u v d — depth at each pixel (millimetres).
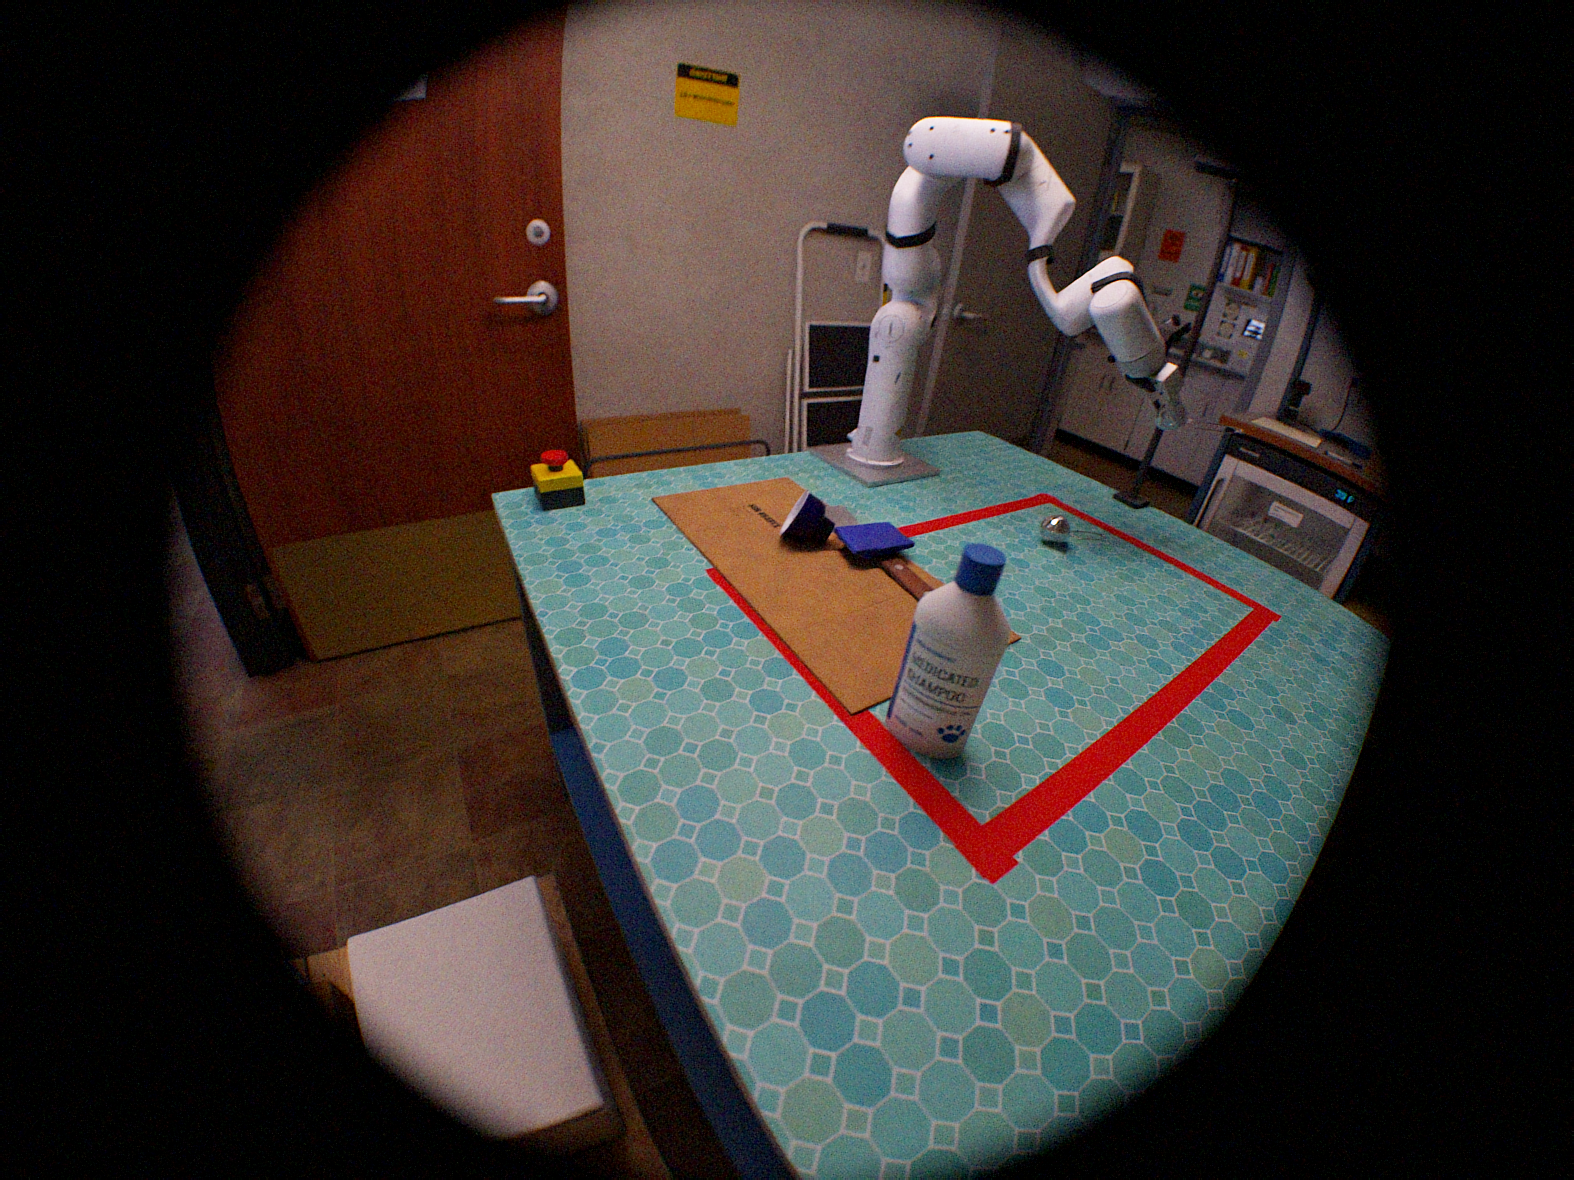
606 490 933
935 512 986
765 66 1537
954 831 440
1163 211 3697
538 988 614
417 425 1363
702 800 445
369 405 1278
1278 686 639
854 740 515
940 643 443
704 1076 663
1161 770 510
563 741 1125
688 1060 678
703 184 1653
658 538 808
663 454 2013
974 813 457
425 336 1268
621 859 923
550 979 625
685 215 1678
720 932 357
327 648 1519
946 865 414
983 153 731
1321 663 692
